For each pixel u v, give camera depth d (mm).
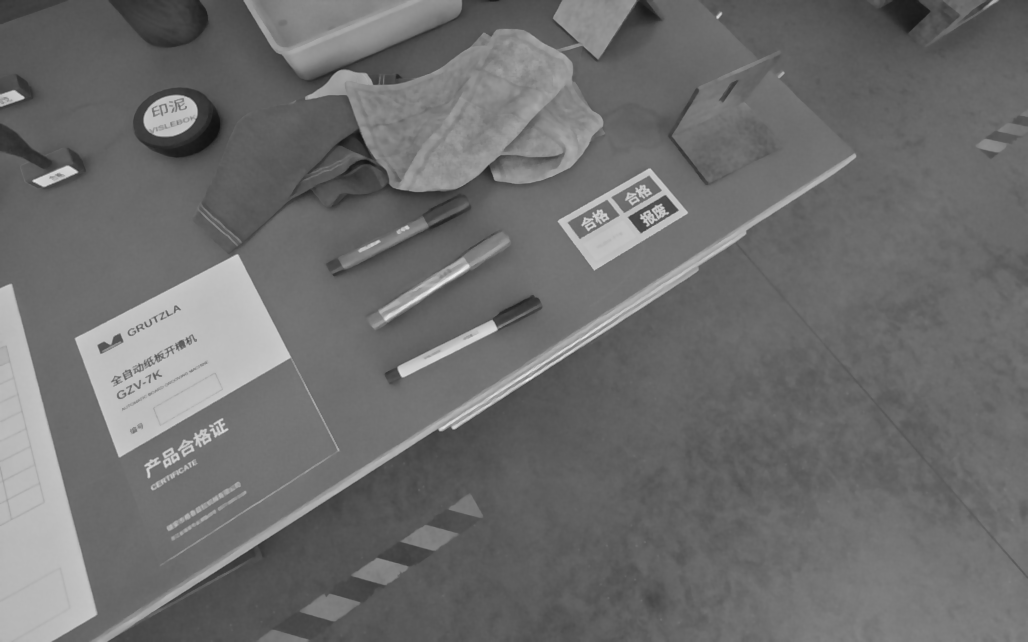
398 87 394
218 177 348
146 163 371
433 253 352
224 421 305
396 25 398
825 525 1029
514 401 1099
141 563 277
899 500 1052
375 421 309
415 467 1042
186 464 295
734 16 1556
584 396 1108
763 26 1545
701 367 1142
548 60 361
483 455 1055
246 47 415
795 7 1581
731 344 1165
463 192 371
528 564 984
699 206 374
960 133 1419
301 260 347
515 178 368
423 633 936
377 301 338
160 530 282
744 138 394
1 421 300
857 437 1097
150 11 377
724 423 1098
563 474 1047
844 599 981
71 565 274
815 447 1086
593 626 950
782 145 393
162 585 273
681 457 1068
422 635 935
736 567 995
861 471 1071
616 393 1113
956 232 1298
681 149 389
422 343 328
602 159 387
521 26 435
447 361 324
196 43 415
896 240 1283
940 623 972
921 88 1475
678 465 1062
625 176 382
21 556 275
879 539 1023
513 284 346
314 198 365
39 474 290
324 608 943
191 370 315
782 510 1037
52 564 274
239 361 319
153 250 345
